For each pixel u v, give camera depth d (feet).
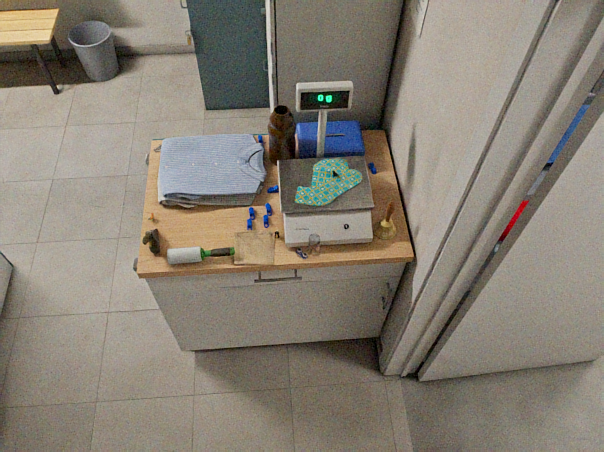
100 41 11.691
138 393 7.792
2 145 10.566
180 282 6.016
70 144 10.612
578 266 5.117
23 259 9.060
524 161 3.762
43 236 9.338
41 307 8.552
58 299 8.641
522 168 3.831
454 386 7.945
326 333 7.718
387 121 6.818
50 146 10.572
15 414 7.573
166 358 8.109
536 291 5.519
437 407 7.760
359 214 5.730
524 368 8.059
